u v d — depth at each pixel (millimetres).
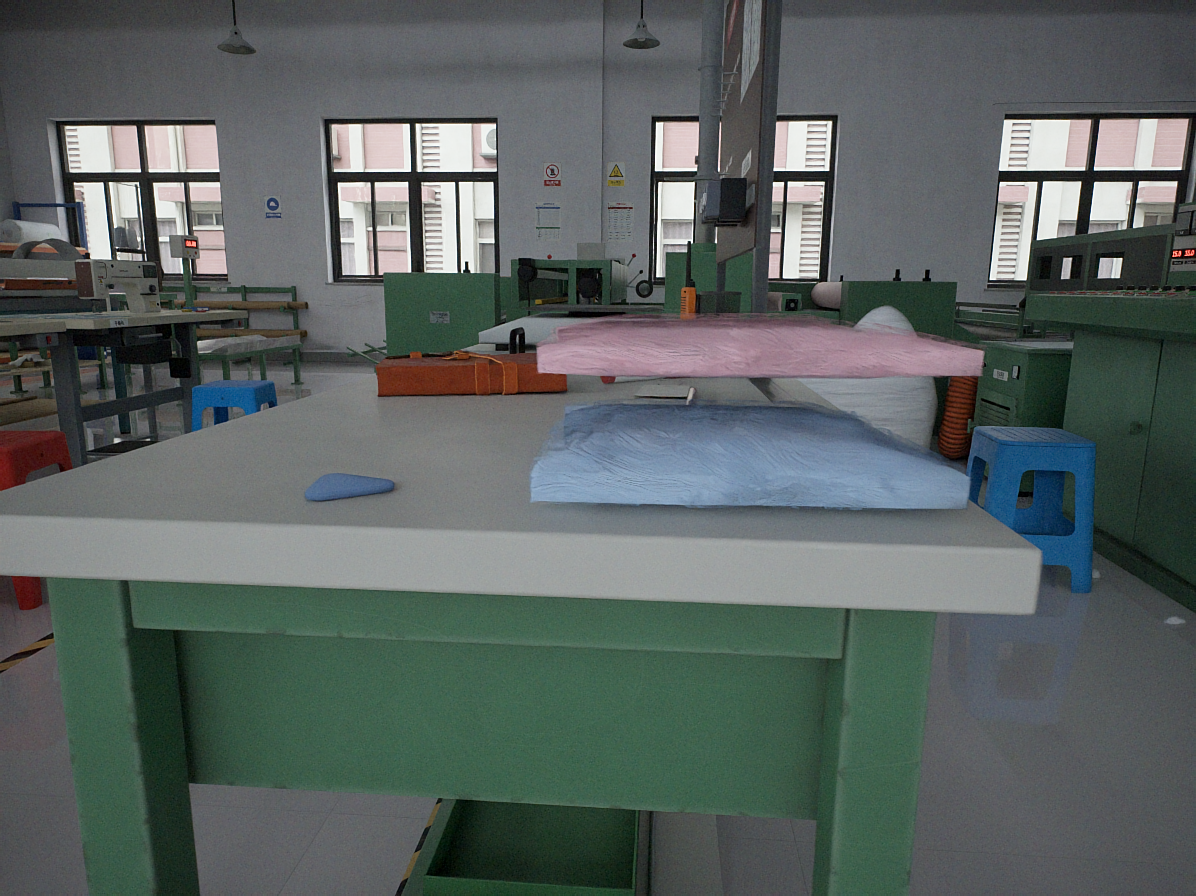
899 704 385
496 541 354
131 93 9048
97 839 438
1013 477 2442
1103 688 1877
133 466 472
